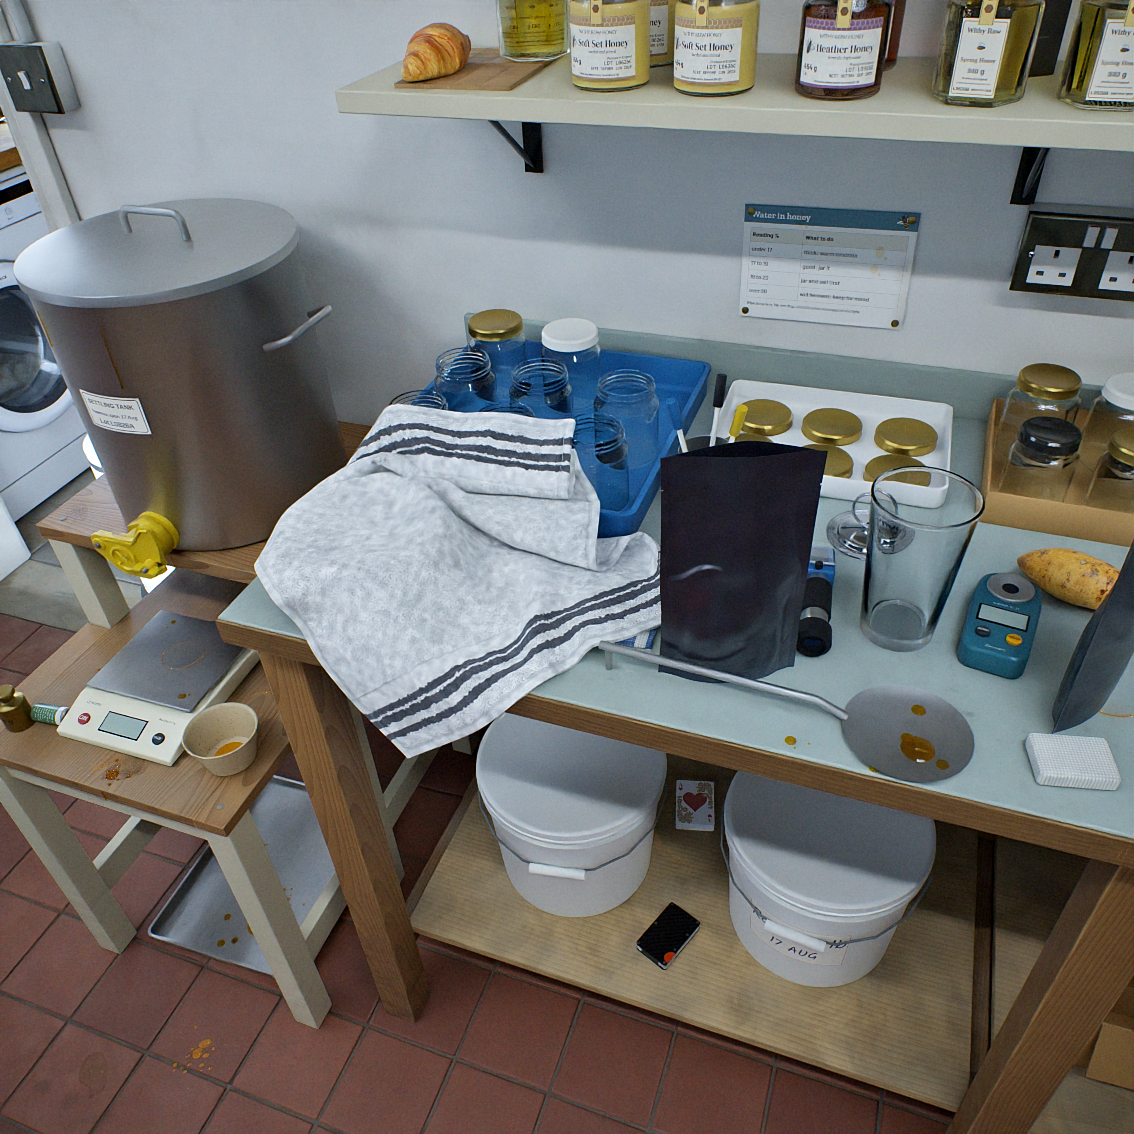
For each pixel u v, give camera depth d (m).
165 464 1.196
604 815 1.286
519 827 1.281
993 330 1.111
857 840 1.238
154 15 1.233
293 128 1.264
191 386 1.136
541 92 0.913
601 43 0.869
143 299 1.055
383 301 1.386
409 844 1.777
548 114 0.900
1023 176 0.995
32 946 1.649
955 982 1.325
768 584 0.774
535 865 1.326
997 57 0.770
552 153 1.163
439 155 1.216
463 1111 1.407
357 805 1.177
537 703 0.839
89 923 1.581
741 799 1.297
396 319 1.397
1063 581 0.874
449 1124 1.394
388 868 1.300
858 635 0.878
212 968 1.604
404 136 1.217
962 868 1.464
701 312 1.225
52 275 1.098
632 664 0.861
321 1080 1.450
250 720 1.246
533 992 1.544
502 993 1.545
